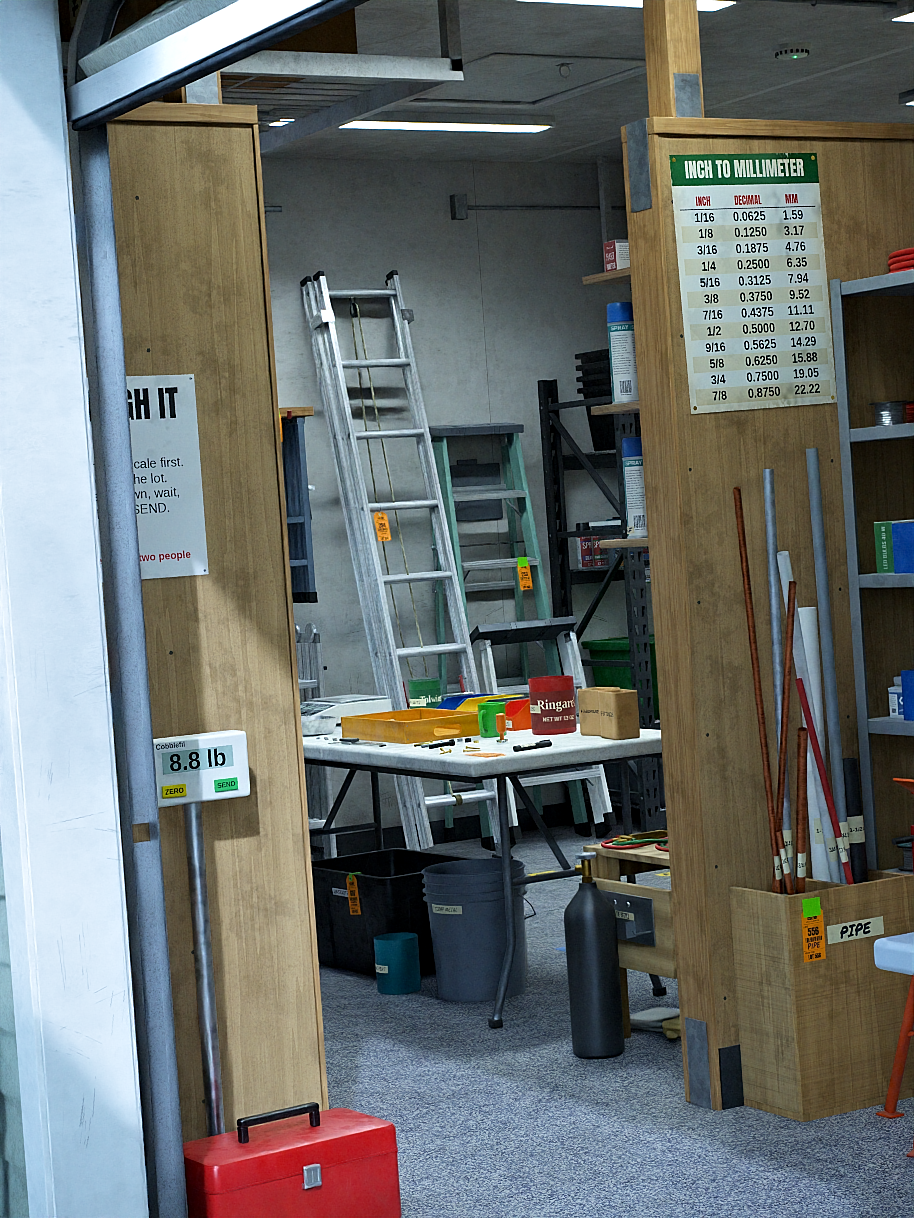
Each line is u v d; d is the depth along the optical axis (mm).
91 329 4022
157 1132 4110
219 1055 4773
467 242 10424
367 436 9863
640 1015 6406
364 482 10169
